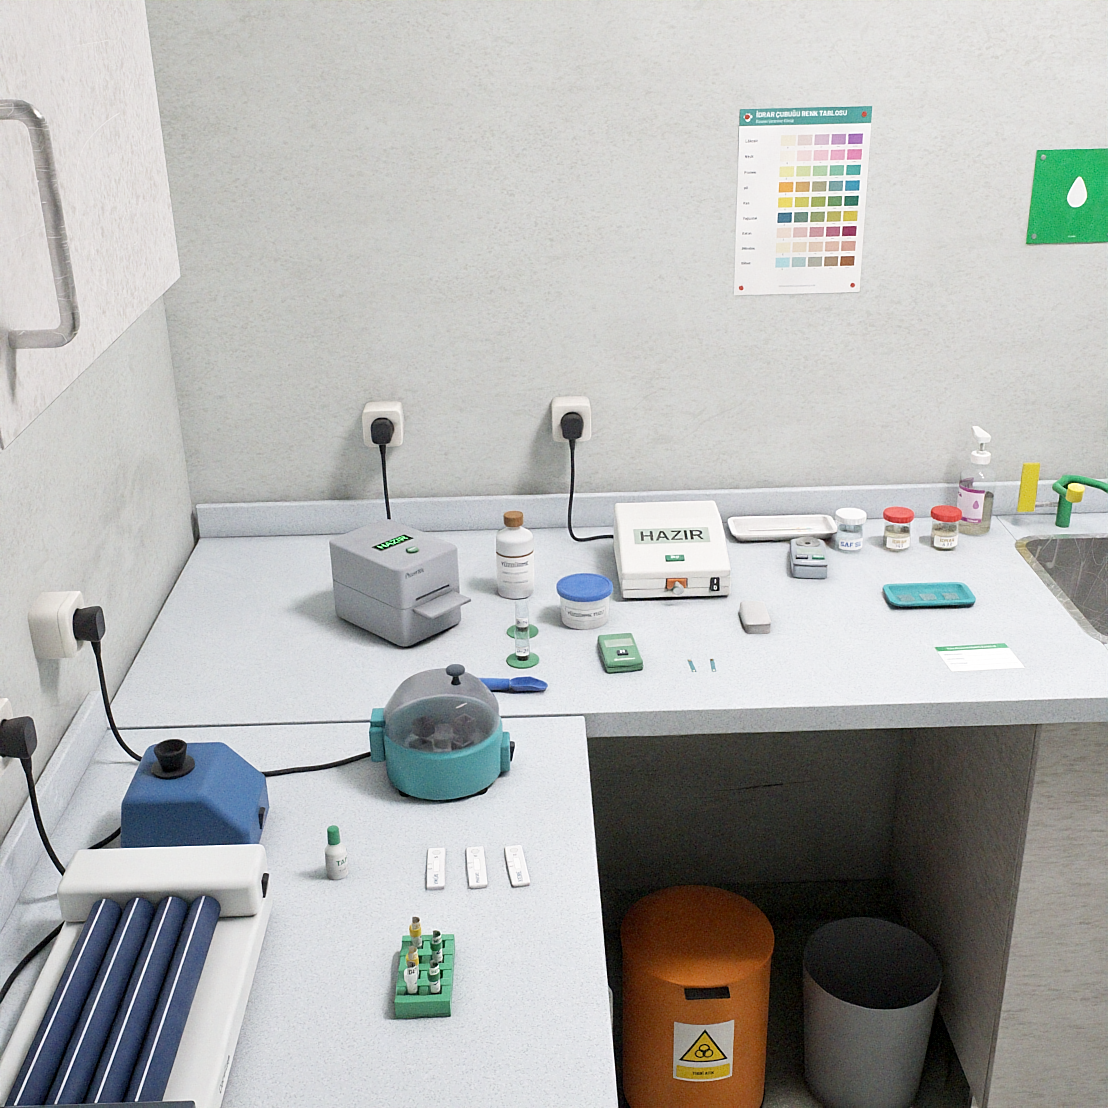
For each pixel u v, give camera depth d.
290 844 1.577
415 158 2.180
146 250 1.086
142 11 1.094
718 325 2.302
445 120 2.158
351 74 2.127
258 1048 1.285
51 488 1.711
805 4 2.102
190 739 1.791
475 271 2.255
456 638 2.038
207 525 2.395
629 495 2.392
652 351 2.317
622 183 2.204
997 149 2.196
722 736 2.627
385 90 2.137
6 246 0.794
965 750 2.234
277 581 2.234
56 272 0.778
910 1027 2.234
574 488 2.414
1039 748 1.910
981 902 2.174
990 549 2.293
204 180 2.186
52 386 0.863
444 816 1.621
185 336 2.287
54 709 1.700
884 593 2.148
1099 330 2.321
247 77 2.125
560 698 1.869
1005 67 2.146
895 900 2.789
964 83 2.154
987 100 2.166
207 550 2.356
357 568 2.021
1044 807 1.950
